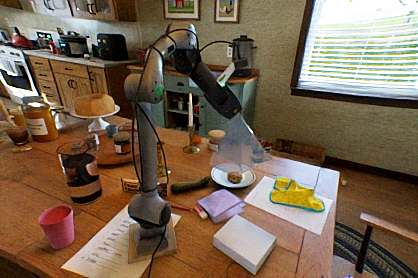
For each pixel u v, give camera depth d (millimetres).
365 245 993
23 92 4009
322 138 2664
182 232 786
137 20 3255
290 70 2561
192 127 1240
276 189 996
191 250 725
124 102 3374
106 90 3140
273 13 2447
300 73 2582
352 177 2494
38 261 701
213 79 762
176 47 645
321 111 2566
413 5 2088
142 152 620
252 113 2883
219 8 2670
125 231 787
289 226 824
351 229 1848
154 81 551
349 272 1023
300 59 2467
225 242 707
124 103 3378
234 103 802
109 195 949
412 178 2417
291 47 2479
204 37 2886
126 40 3458
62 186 998
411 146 2333
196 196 950
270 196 955
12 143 1335
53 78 3577
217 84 777
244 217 854
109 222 821
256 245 701
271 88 2724
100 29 3614
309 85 2598
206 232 788
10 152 1247
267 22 2501
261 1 2460
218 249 731
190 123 1232
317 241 772
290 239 774
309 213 884
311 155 2615
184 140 1419
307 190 938
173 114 3179
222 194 950
